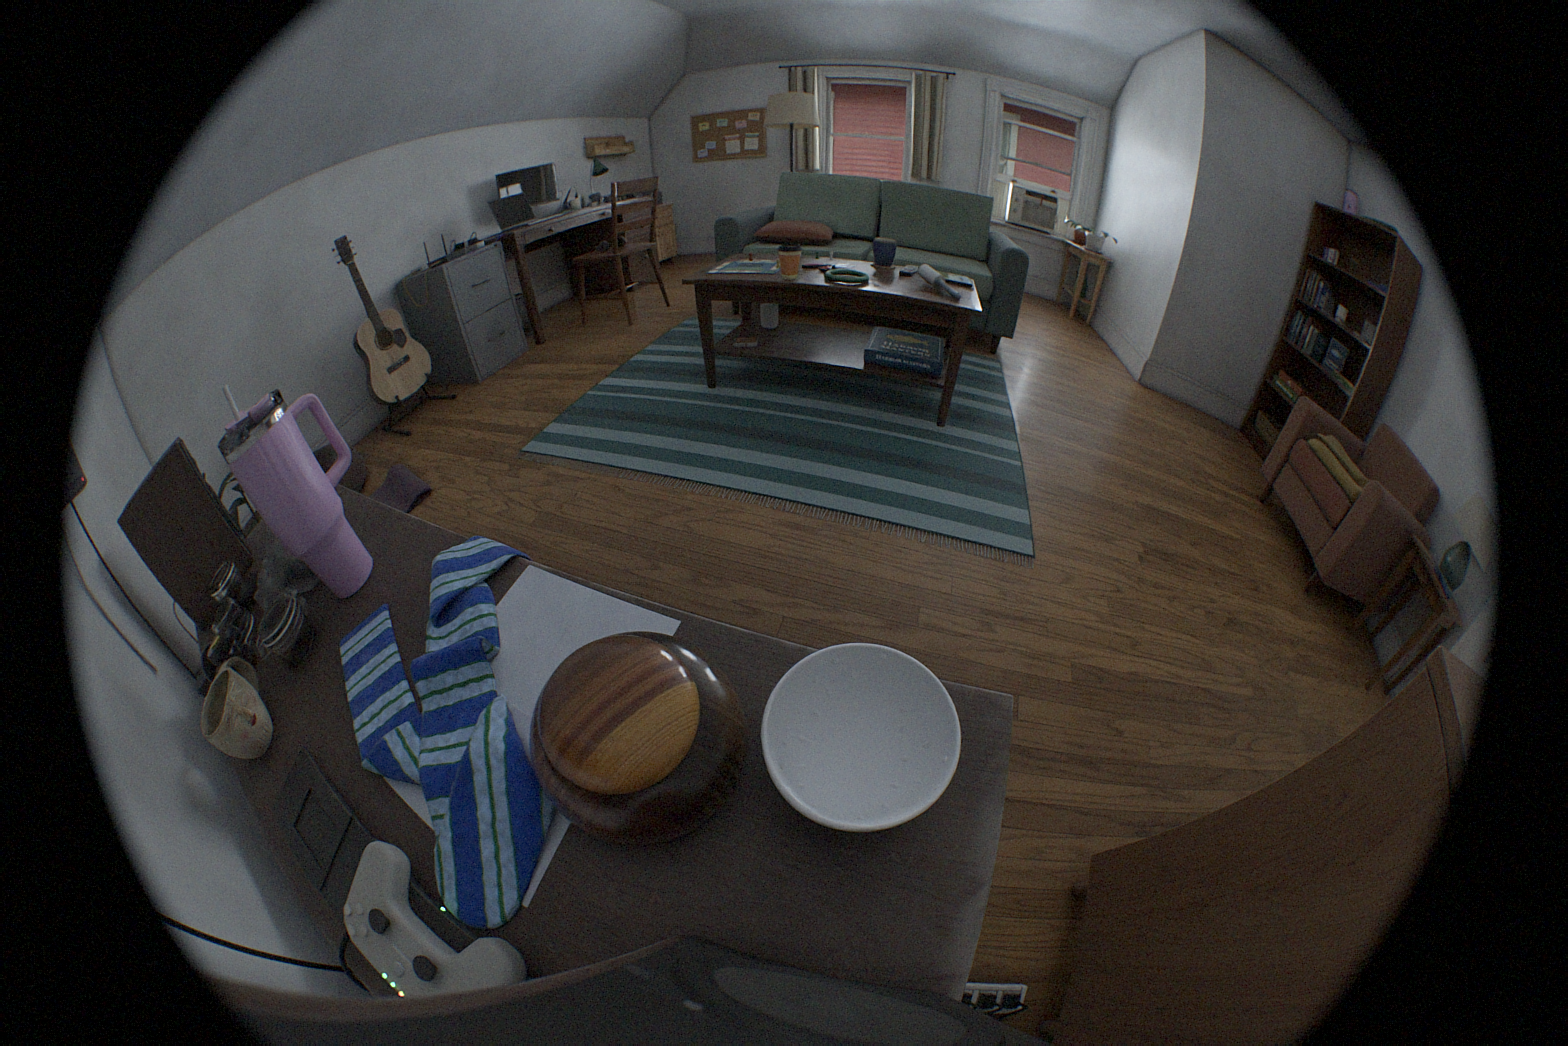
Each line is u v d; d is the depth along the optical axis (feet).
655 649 0.843
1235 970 0.374
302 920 0.474
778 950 0.629
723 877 0.735
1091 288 8.970
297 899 0.544
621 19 4.393
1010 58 5.211
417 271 5.159
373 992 0.350
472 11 1.913
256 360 3.033
